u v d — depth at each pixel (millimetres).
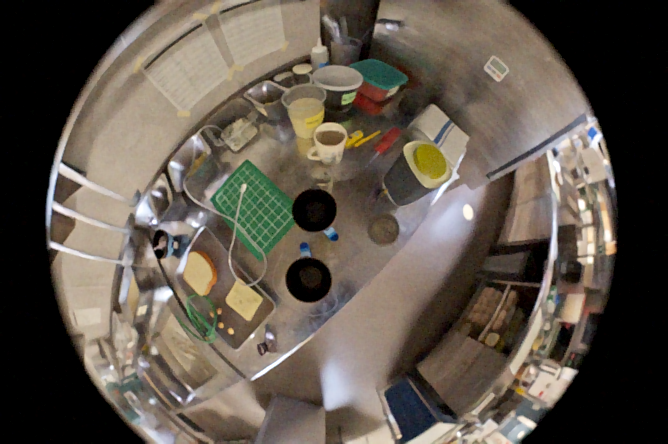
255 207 422
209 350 345
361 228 423
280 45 339
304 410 906
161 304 355
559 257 425
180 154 354
